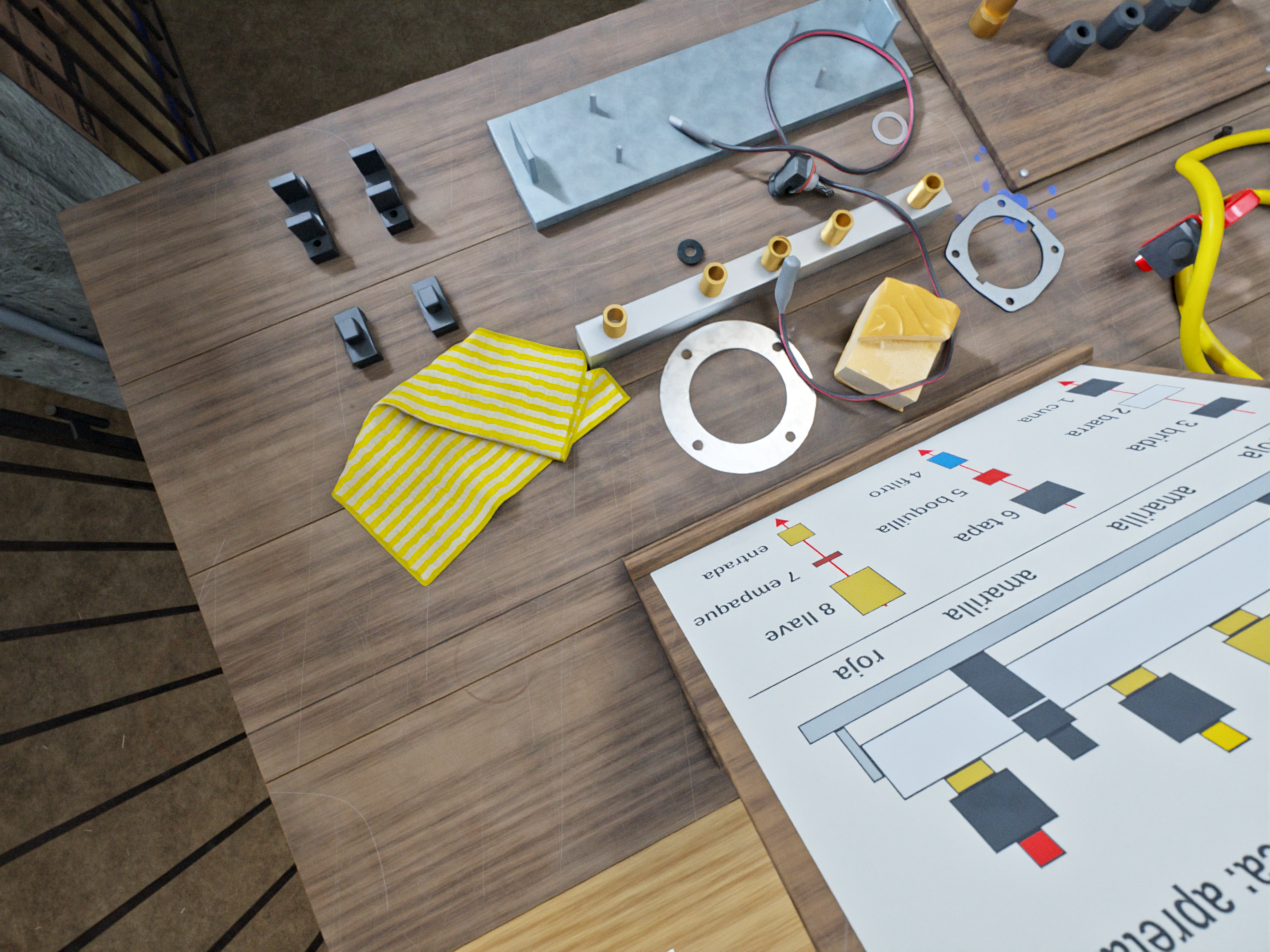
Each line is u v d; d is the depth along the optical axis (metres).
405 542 0.419
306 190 0.436
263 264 0.445
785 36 0.489
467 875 0.390
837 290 0.470
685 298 0.429
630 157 0.463
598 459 0.438
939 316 0.428
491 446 0.433
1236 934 0.144
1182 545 0.258
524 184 0.455
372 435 0.420
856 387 0.454
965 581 0.286
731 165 0.481
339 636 0.408
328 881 0.385
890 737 0.227
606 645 0.418
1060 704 0.214
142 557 1.143
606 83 0.472
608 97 0.470
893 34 0.477
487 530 0.425
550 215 0.452
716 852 0.402
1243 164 0.512
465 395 0.428
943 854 0.184
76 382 0.768
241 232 0.448
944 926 0.168
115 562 1.139
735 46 0.485
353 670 0.405
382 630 0.410
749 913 0.397
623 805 0.403
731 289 0.432
